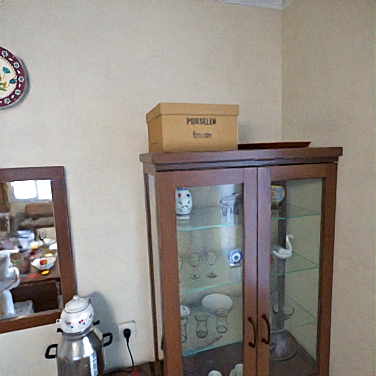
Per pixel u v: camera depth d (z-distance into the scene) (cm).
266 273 104.3
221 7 127.7
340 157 108.4
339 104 107.0
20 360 121.6
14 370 121.4
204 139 97.2
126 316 133.1
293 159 101.5
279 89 141.6
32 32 107.5
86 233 122.9
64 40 111.0
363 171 98.9
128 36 117.7
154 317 128.7
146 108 123.6
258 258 102.4
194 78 128.2
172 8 121.4
